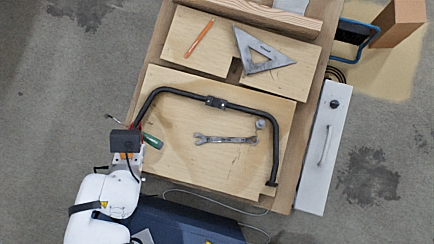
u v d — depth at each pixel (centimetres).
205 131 142.1
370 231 213.2
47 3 231.2
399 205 215.1
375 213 214.5
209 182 139.5
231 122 142.5
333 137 165.9
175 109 143.2
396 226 213.6
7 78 225.0
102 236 86.3
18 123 221.4
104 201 89.2
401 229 213.4
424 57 226.7
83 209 86.8
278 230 213.1
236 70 148.5
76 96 223.6
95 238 85.8
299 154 144.0
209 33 147.3
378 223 213.8
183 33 147.3
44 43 227.9
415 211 214.7
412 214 214.5
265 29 150.8
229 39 147.0
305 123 145.6
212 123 142.5
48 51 227.2
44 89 224.1
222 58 145.9
